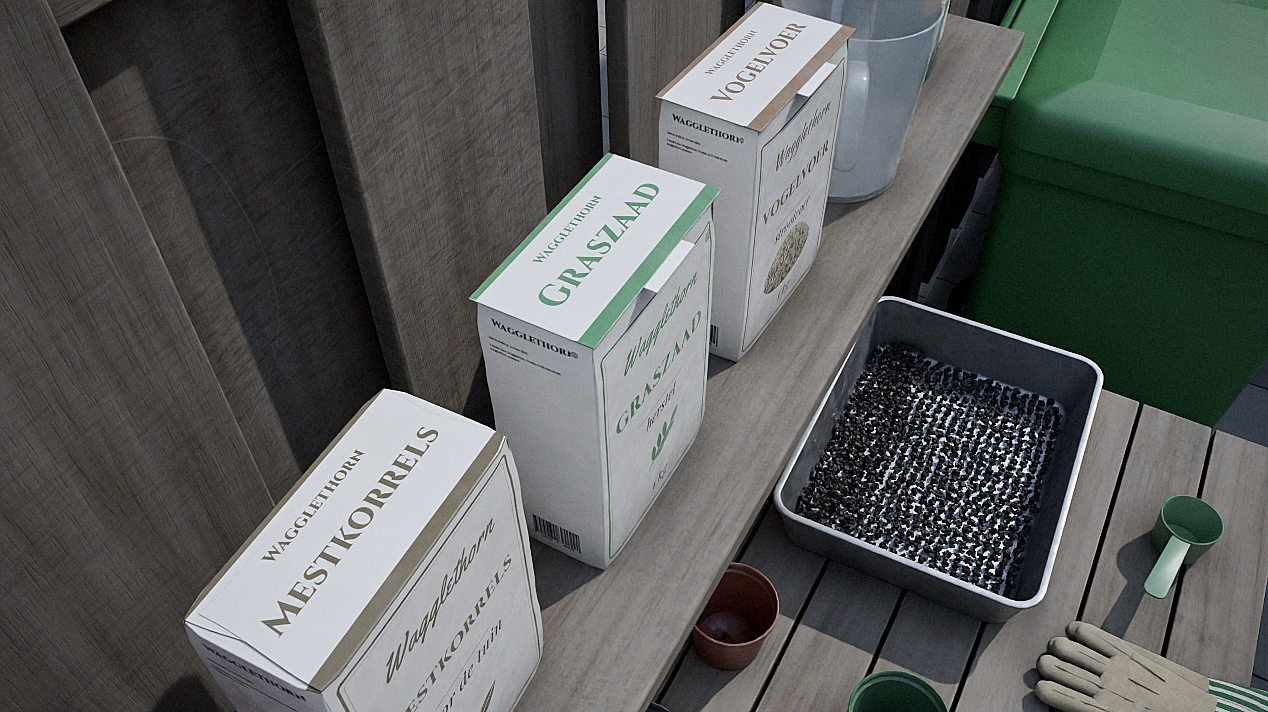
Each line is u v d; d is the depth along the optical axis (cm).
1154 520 108.1
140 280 36.6
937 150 84.2
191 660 46.9
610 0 62.1
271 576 36.6
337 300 52.4
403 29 44.4
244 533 47.1
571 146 68.9
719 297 64.9
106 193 34.0
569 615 55.9
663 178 52.0
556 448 51.0
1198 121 127.7
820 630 100.0
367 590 36.2
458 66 48.9
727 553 58.6
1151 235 136.6
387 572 36.7
